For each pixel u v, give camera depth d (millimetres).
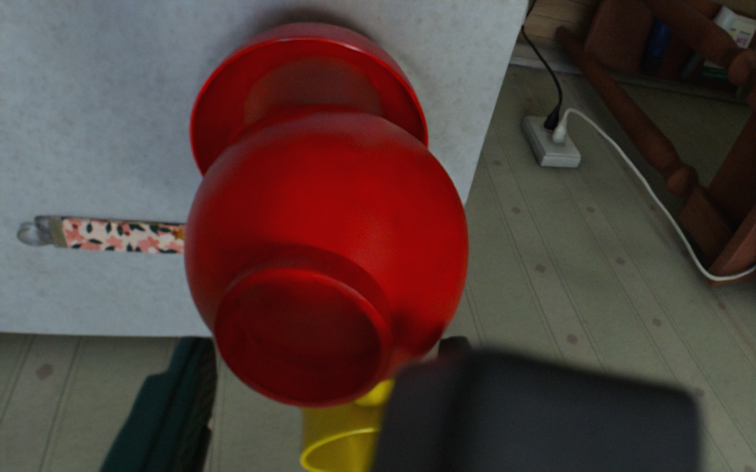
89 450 195
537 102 975
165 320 273
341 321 130
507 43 289
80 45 163
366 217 134
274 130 137
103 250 220
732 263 631
